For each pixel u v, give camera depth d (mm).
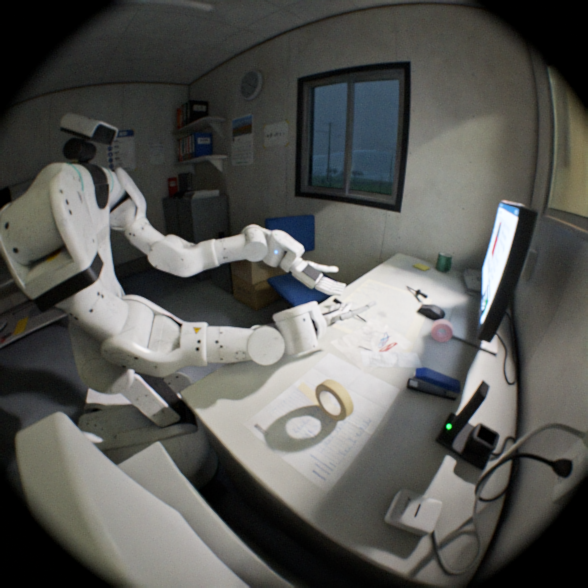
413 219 1373
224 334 466
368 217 1578
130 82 1741
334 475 343
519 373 525
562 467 115
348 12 933
